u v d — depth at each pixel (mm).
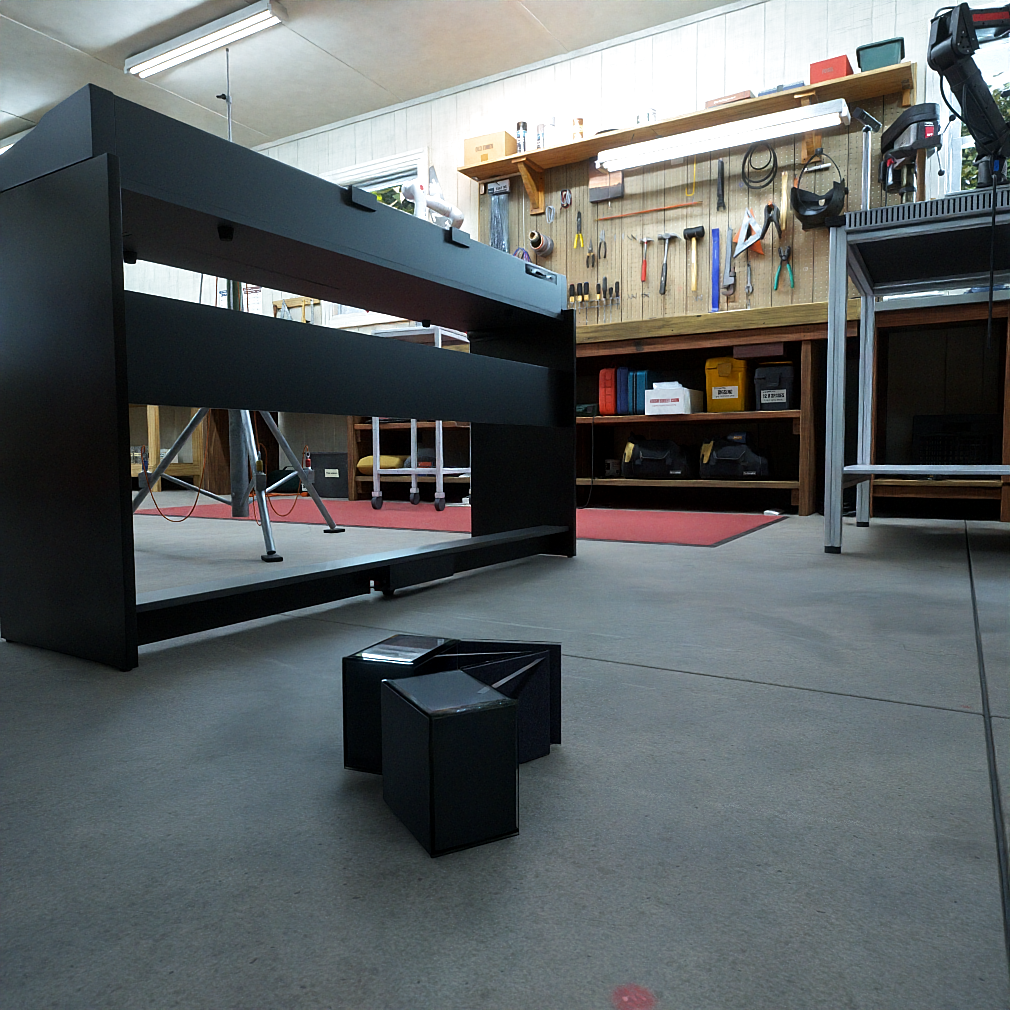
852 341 3822
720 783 662
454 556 1741
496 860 539
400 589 1617
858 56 3614
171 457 2419
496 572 1839
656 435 4416
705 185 4166
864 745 745
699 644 1139
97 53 4517
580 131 4325
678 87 4235
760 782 663
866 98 3743
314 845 561
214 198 1132
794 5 3912
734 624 1270
